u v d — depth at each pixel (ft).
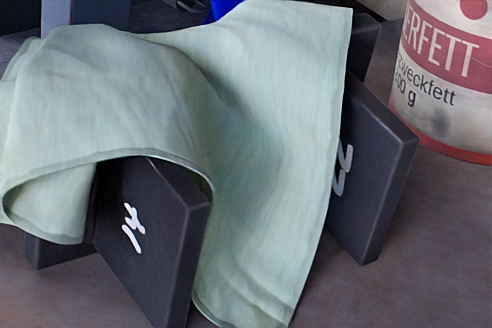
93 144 1.273
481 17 1.832
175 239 1.327
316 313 1.524
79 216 1.320
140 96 1.339
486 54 1.856
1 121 1.337
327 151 1.523
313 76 1.527
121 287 1.491
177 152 1.304
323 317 1.519
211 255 1.486
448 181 1.883
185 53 1.557
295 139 1.549
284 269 1.546
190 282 1.376
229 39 1.554
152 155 1.275
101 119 1.297
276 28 1.573
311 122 1.520
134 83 1.350
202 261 1.463
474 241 1.743
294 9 1.643
